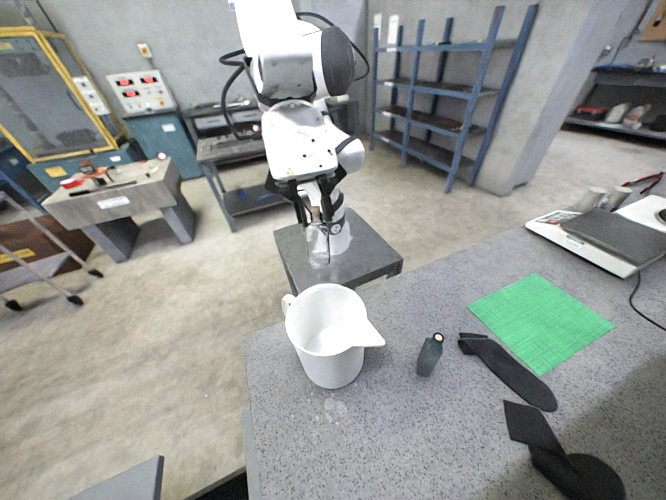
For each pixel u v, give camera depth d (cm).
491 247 81.9
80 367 148.8
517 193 272.7
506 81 219.9
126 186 188.4
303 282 76.8
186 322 169.0
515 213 243.3
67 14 265.1
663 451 40.6
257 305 176.3
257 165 394.3
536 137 228.2
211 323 167.0
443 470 40.6
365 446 43.7
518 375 50.6
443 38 263.6
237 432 117.9
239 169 386.0
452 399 48.4
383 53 370.4
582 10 168.4
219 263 214.7
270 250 223.9
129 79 289.0
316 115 33.6
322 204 36.5
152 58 311.1
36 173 279.9
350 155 64.7
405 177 323.5
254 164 398.7
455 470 40.5
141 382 139.4
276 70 28.1
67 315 180.9
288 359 56.9
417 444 43.4
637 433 42.6
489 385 49.9
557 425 44.2
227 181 352.5
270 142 32.2
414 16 297.5
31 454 116.7
